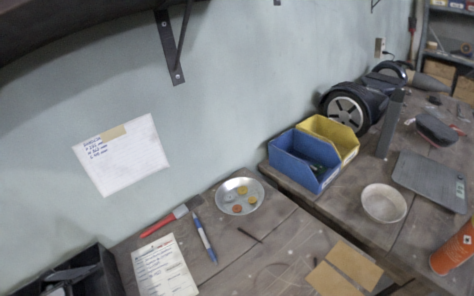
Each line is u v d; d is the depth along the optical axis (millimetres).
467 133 482
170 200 423
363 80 722
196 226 379
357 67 757
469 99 1052
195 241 357
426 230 285
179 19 278
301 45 480
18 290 199
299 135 533
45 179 234
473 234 151
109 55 238
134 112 301
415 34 1334
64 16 114
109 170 308
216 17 314
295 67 501
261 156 563
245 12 343
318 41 518
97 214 319
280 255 311
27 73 170
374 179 429
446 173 360
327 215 393
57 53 188
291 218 371
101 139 280
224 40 346
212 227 380
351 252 285
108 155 297
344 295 230
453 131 428
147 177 364
